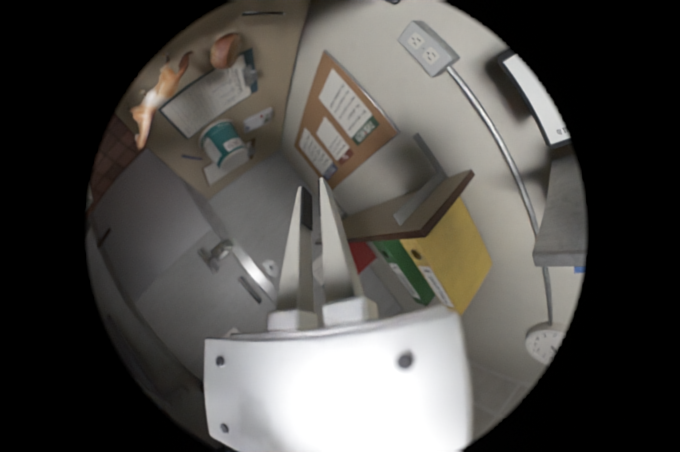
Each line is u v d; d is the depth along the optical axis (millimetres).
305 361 71
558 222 167
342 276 103
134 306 1022
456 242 502
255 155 1197
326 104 705
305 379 67
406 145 583
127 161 1032
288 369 71
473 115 358
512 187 383
